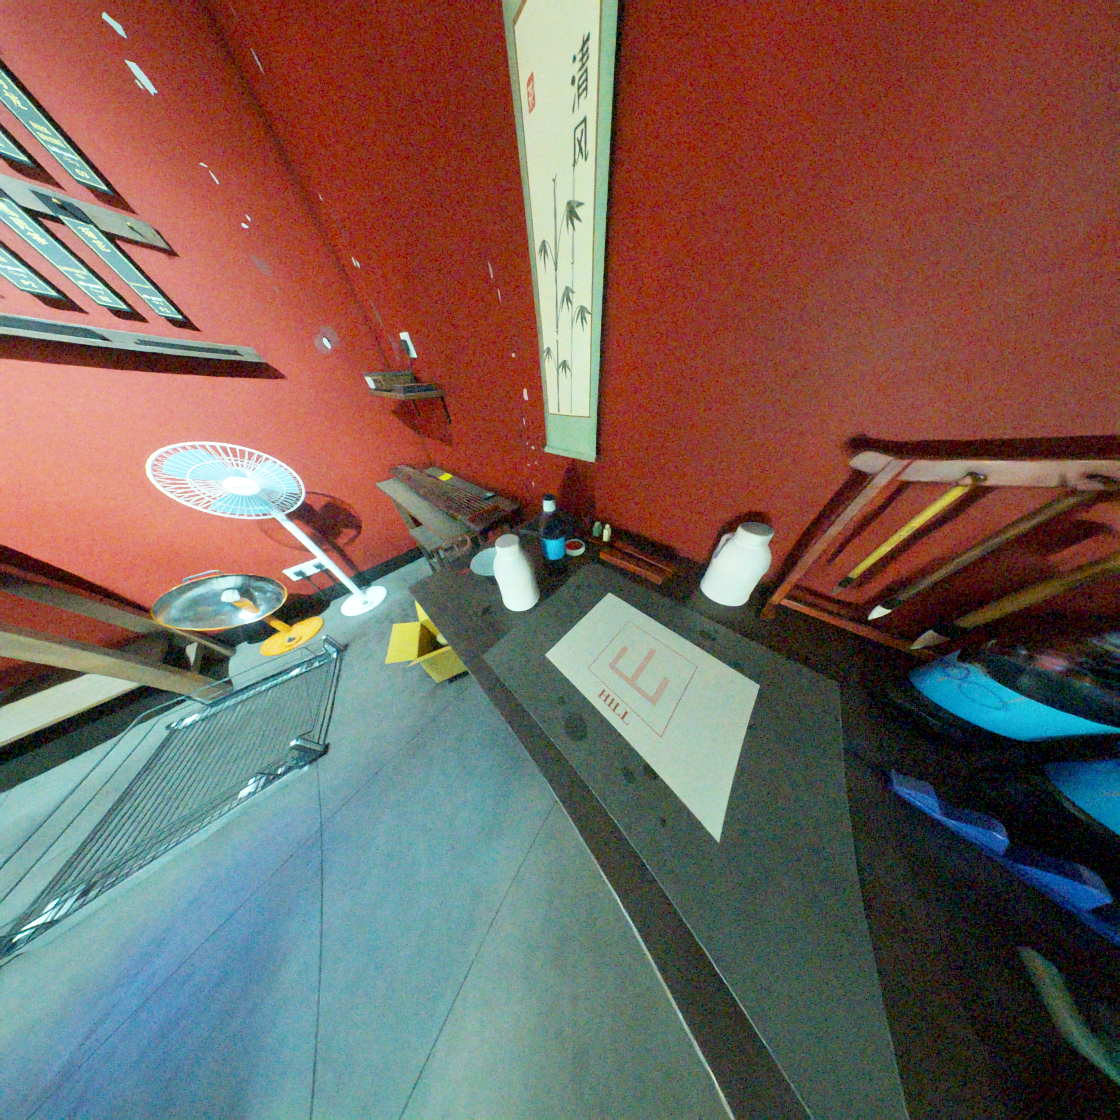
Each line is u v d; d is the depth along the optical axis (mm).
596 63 437
